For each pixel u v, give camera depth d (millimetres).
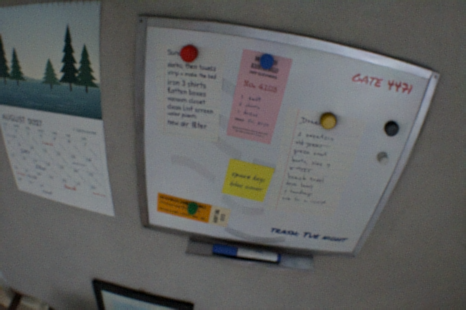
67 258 748
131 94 475
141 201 576
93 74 457
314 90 438
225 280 704
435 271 652
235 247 591
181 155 517
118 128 510
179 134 496
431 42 383
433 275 661
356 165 497
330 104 447
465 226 565
